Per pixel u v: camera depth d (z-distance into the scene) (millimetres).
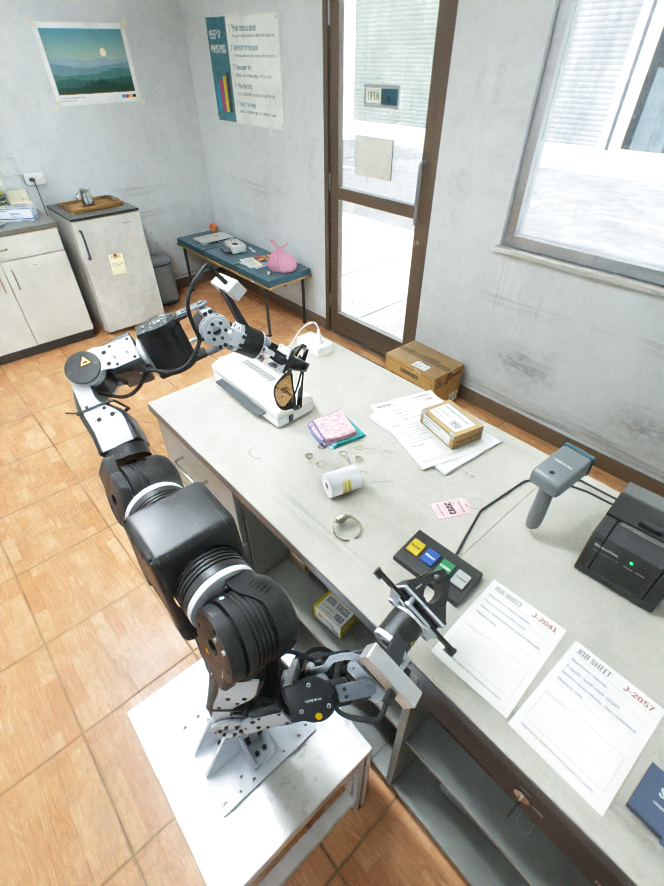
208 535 601
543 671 797
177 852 1311
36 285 3182
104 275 3397
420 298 2890
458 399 2976
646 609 874
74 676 1676
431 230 2622
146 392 3062
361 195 2908
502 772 748
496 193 2263
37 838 1340
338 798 1286
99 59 3229
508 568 954
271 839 963
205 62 3452
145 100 3516
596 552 896
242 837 966
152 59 3428
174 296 4094
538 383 2535
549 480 884
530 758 701
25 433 2740
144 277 3594
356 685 643
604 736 722
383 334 3300
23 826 1360
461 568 929
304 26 2677
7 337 3216
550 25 1840
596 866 661
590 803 659
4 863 1302
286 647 556
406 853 1305
